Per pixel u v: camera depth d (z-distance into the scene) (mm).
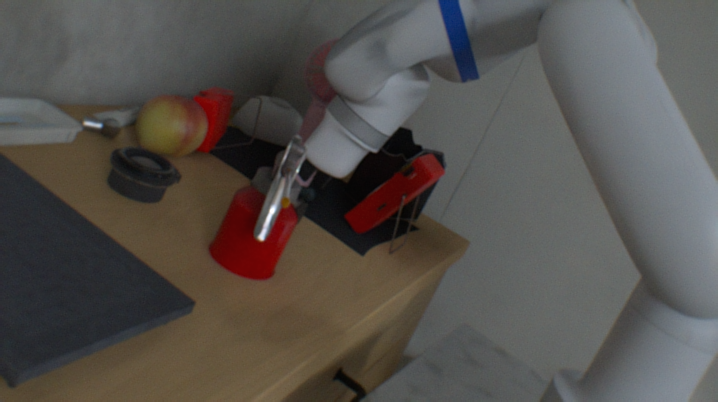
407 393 649
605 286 1107
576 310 1122
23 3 756
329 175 810
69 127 754
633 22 549
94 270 518
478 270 1183
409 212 1053
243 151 1020
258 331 585
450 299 1200
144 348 497
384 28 703
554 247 1137
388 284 802
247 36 1172
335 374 752
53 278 486
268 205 628
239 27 1139
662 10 1084
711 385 1047
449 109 1208
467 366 755
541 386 792
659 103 515
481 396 707
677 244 491
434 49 687
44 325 436
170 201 747
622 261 1098
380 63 701
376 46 702
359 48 715
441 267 965
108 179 722
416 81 757
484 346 824
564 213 1132
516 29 686
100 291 497
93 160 757
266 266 667
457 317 1195
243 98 1259
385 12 713
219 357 526
